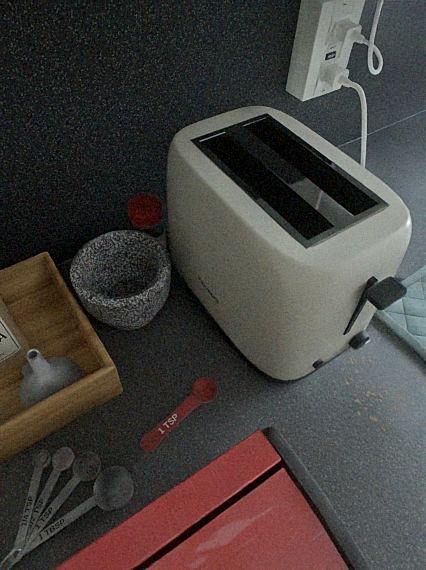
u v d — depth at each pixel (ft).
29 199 1.577
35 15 1.184
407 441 1.432
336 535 0.777
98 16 1.277
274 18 1.636
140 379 1.551
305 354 1.366
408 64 2.335
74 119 1.460
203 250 1.463
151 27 1.390
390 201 1.251
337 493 1.326
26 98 1.323
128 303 1.436
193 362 1.600
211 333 1.681
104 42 1.339
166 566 0.732
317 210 1.214
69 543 1.224
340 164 1.357
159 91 1.573
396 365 1.612
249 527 0.775
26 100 1.327
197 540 0.757
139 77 1.489
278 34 1.699
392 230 1.176
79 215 1.764
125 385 1.535
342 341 1.475
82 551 0.733
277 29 1.679
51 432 1.408
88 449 1.391
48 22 1.213
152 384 1.540
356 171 1.337
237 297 1.387
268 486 0.817
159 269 1.534
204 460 1.379
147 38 1.408
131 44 1.392
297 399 1.518
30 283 1.702
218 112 1.804
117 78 1.446
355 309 1.302
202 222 1.378
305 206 1.251
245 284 1.301
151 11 1.355
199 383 1.519
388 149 2.500
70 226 1.777
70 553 1.209
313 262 1.094
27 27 1.193
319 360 1.454
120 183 1.770
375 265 1.172
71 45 1.290
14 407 1.452
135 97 1.534
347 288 1.156
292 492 0.814
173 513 0.773
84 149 1.563
